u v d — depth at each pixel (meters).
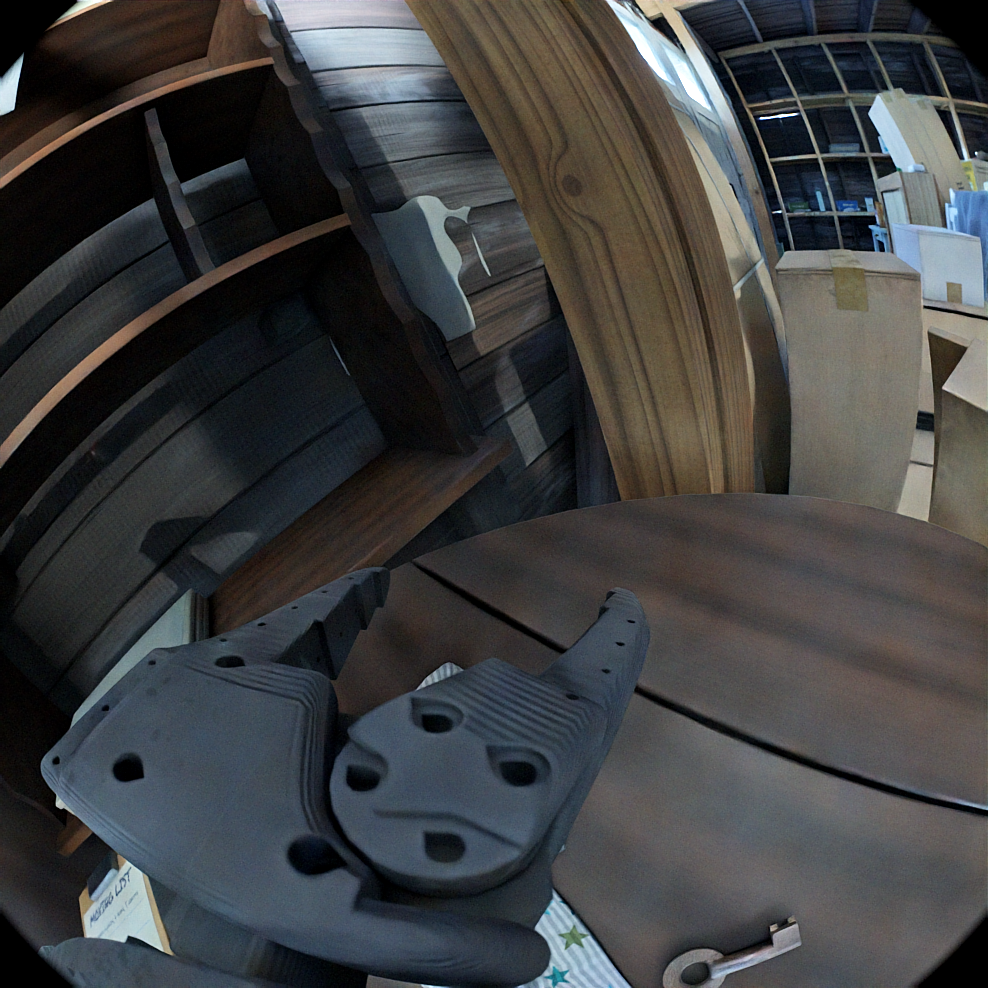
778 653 0.159
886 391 0.335
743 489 0.448
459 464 0.450
